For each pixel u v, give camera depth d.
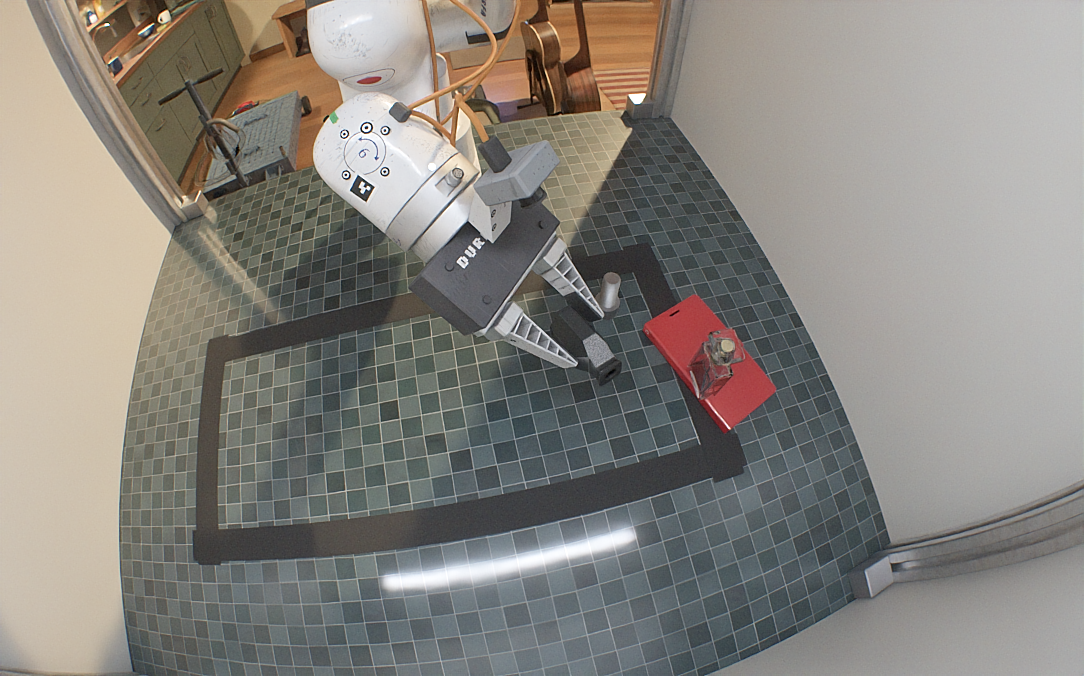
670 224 0.611
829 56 0.339
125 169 0.502
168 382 0.500
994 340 0.232
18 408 0.256
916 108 0.258
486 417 0.477
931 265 0.296
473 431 0.469
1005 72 0.146
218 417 0.476
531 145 0.231
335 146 0.243
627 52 2.642
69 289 0.376
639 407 0.478
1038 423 0.182
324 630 0.359
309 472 0.445
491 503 0.431
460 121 0.626
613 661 0.347
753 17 0.429
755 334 0.519
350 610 0.372
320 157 0.249
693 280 0.561
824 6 0.310
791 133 0.451
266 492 0.431
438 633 0.364
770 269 0.570
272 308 0.556
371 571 0.394
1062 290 0.151
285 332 0.536
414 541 0.411
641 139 0.713
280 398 0.490
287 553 0.398
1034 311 0.184
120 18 1.613
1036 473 0.179
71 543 0.287
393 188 0.255
